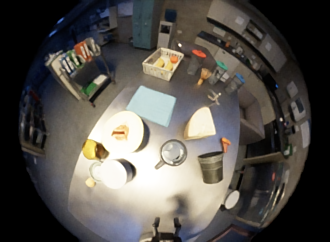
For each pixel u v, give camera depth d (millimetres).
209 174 269
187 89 500
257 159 952
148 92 445
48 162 587
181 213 251
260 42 557
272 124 784
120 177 221
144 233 178
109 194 246
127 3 762
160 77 498
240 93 942
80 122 1109
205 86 540
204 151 375
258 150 955
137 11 931
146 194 276
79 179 233
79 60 679
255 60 1121
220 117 461
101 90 1393
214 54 1372
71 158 854
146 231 186
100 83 1216
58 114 1040
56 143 834
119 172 226
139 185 288
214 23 979
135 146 266
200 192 299
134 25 1348
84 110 1198
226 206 560
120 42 2324
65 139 931
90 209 178
